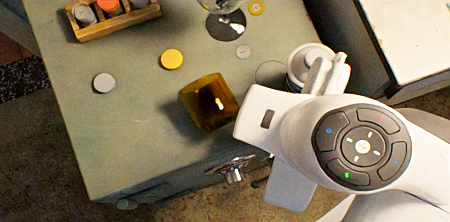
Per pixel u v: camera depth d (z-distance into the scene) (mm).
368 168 381
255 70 875
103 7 851
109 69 891
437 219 416
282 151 517
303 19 888
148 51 893
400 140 381
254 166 1350
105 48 899
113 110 877
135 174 854
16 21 1119
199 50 888
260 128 530
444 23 748
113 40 901
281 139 507
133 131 868
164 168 853
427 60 739
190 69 883
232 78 875
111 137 868
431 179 400
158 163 855
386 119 383
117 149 863
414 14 753
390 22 753
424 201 453
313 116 406
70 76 893
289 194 585
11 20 1109
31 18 917
